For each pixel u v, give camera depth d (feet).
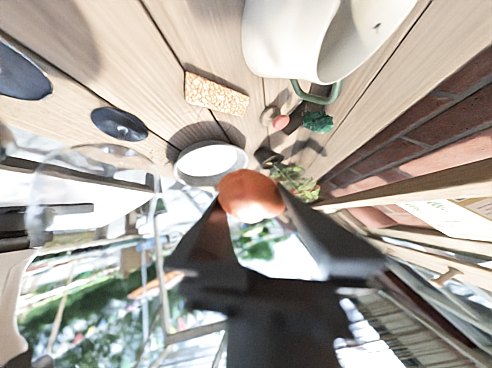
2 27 0.308
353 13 0.375
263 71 0.533
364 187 1.630
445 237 1.079
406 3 0.300
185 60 0.482
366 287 0.201
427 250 1.811
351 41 0.402
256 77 0.634
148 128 0.698
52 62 0.379
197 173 1.270
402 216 1.440
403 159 1.048
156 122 0.658
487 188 0.333
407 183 0.728
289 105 0.889
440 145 0.818
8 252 0.586
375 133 0.848
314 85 0.810
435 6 0.423
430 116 0.770
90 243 2.843
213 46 0.474
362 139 0.944
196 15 0.396
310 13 0.286
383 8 0.328
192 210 10.636
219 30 0.443
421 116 0.795
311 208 0.222
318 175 1.873
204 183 1.333
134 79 0.478
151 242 14.257
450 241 1.056
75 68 0.405
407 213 1.369
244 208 0.321
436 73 0.506
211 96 0.604
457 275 1.061
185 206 8.936
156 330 27.405
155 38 0.408
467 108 0.647
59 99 0.455
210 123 0.786
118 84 0.475
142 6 0.352
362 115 0.833
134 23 0.369
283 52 0.389
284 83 0.720
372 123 0.816
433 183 0.501
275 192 0.334
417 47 0.502
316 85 0.815
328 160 1.442
